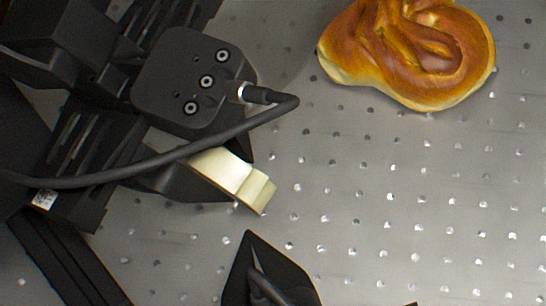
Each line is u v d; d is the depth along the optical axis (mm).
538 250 1103
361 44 1125
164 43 649
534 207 1118
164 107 635
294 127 1138
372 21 1130
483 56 1130
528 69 1171
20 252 1081
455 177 1126
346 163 1126
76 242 1045
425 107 1141
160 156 577
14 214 1049
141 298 1070
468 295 1084
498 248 1102
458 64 1121
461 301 1082
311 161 1126
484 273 1093
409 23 1129
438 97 1122
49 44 654
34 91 1140
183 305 1070
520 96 1163
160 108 635
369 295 1080
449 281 1088
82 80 674
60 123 724
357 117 1144
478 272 1093
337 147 1132
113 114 704
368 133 1139
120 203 1102
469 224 1109
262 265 751
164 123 640
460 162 1132
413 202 1115
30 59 648
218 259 1087
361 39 1127
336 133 1142
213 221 1100
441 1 1149
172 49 647
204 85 637
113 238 1090
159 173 723
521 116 1152
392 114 1147
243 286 725
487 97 1158
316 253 1093
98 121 708
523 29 1187
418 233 1104
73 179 568
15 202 1050
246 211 1105
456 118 1148
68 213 680
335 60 1132
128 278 1077
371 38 1125
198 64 642
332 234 1100
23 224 1049
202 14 739
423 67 1117
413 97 1128
